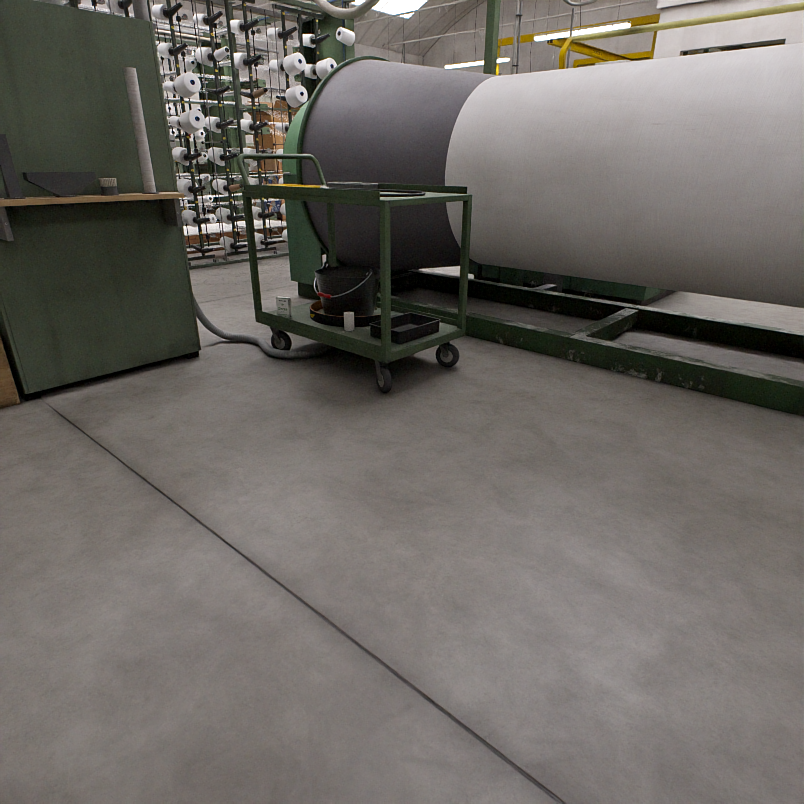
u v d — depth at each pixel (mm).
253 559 1418
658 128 2247
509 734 988
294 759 946
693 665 1124
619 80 2430
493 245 3017
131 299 2518
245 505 1639
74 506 1634
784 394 2235
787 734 990
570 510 1619
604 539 1496
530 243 2836
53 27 2044
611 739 980
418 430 2096
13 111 2025
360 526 1546
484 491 1711
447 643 1173
